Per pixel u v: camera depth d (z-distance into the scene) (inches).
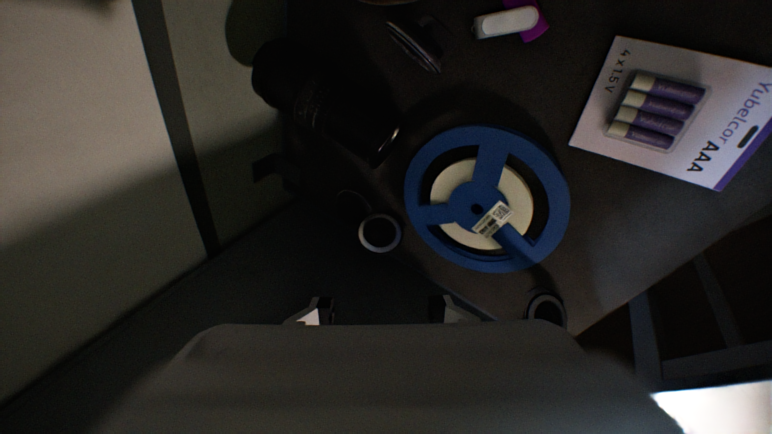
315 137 15.14
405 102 11.45
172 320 13.74
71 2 6.68
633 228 9.33
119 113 9.25
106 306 12.49
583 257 10.92
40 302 9.74
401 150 12.81
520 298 13.75
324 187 16.97
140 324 13.20
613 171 8.79
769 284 34.11
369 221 14.63
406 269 19.45
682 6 5.95
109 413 10.46
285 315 15.39
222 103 12.72
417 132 11.91
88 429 9.91
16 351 9.64
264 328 5.84
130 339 12.62
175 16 9.11
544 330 5.56
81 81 7.83
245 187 17.09
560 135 9.12
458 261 13.98
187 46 10.03
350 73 11.98
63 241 9.58
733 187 7.18
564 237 10.93
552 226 10.50
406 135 12.26
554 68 8.19
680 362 10.66
